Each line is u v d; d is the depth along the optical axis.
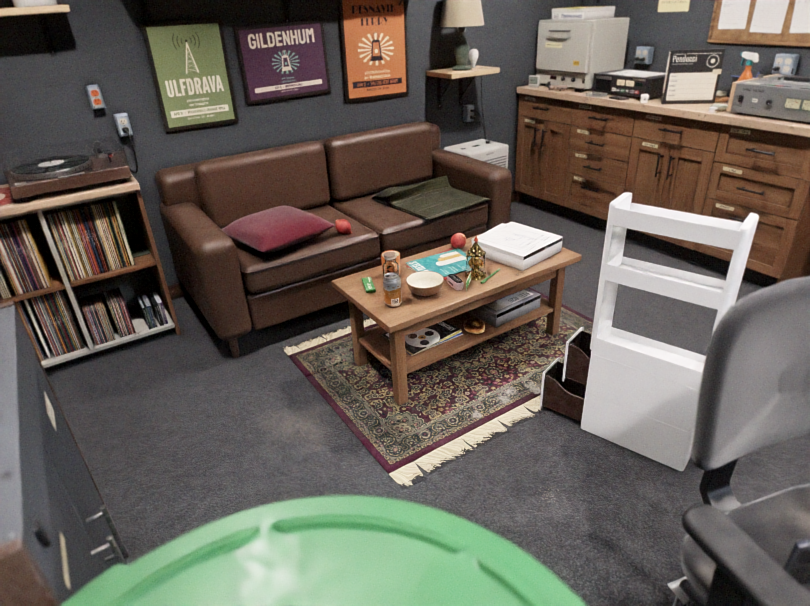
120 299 2.629
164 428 2.174
